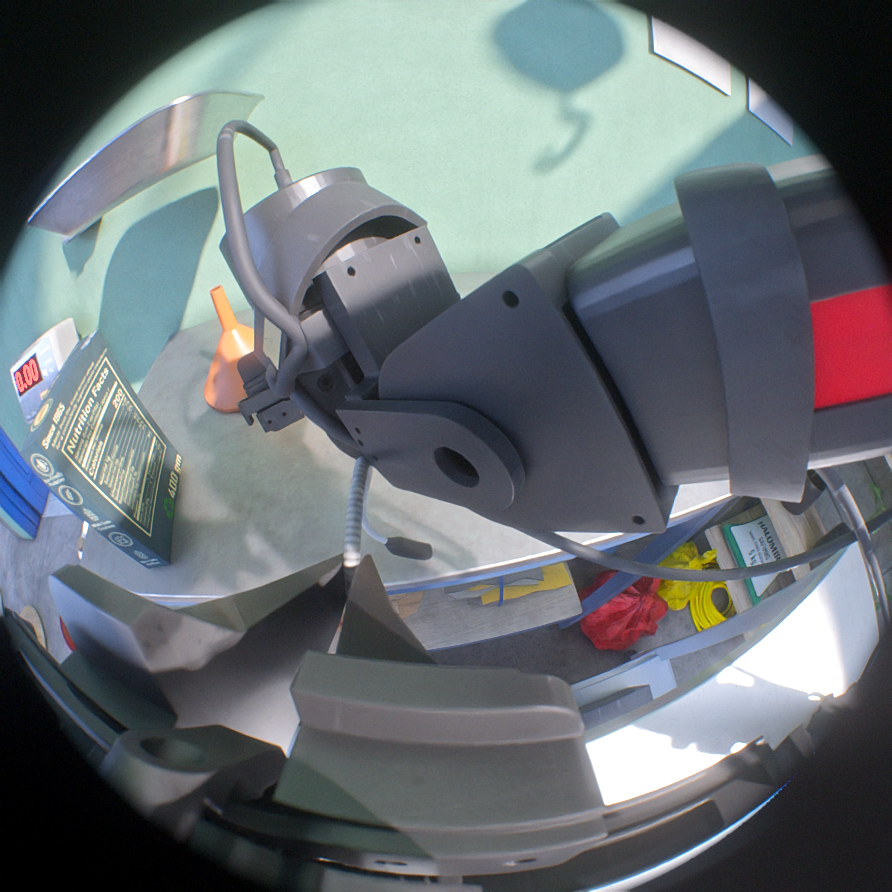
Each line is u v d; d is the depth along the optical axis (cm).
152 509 25.6
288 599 6.6
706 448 5.1
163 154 14.1
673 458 5.7
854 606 15.4
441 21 21.2
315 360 10.6
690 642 53.5
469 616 74.5
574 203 50.1
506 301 5.5
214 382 37.6
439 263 11.6
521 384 6.4
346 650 5.0
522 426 7.2
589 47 24.0
